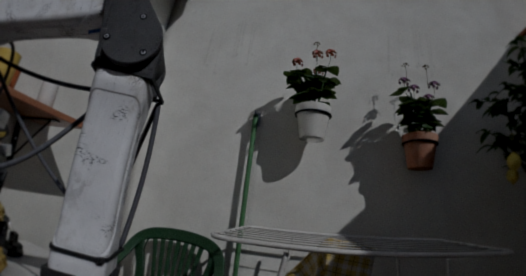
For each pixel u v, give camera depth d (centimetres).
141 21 25.7
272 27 161.2
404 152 130.3
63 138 99.6
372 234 121.9
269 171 137.5
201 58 161.9
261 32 161.2
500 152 121.6
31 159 84.1
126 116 25.2
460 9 148.2
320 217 127.8
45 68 87.4
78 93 106.1
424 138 111.5
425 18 149.5
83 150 23.6
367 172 130.4
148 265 131.7
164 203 140.1
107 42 24.3
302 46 154.7
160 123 153.6
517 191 114.4
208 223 134.2
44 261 63.0
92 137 24.1
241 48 159.8
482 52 138.3
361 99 141.1
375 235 121.5
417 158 112.4
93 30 28.3
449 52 141.3
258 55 156.9
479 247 73.5
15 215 76.3
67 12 25.7
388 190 126.5
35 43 81.2
